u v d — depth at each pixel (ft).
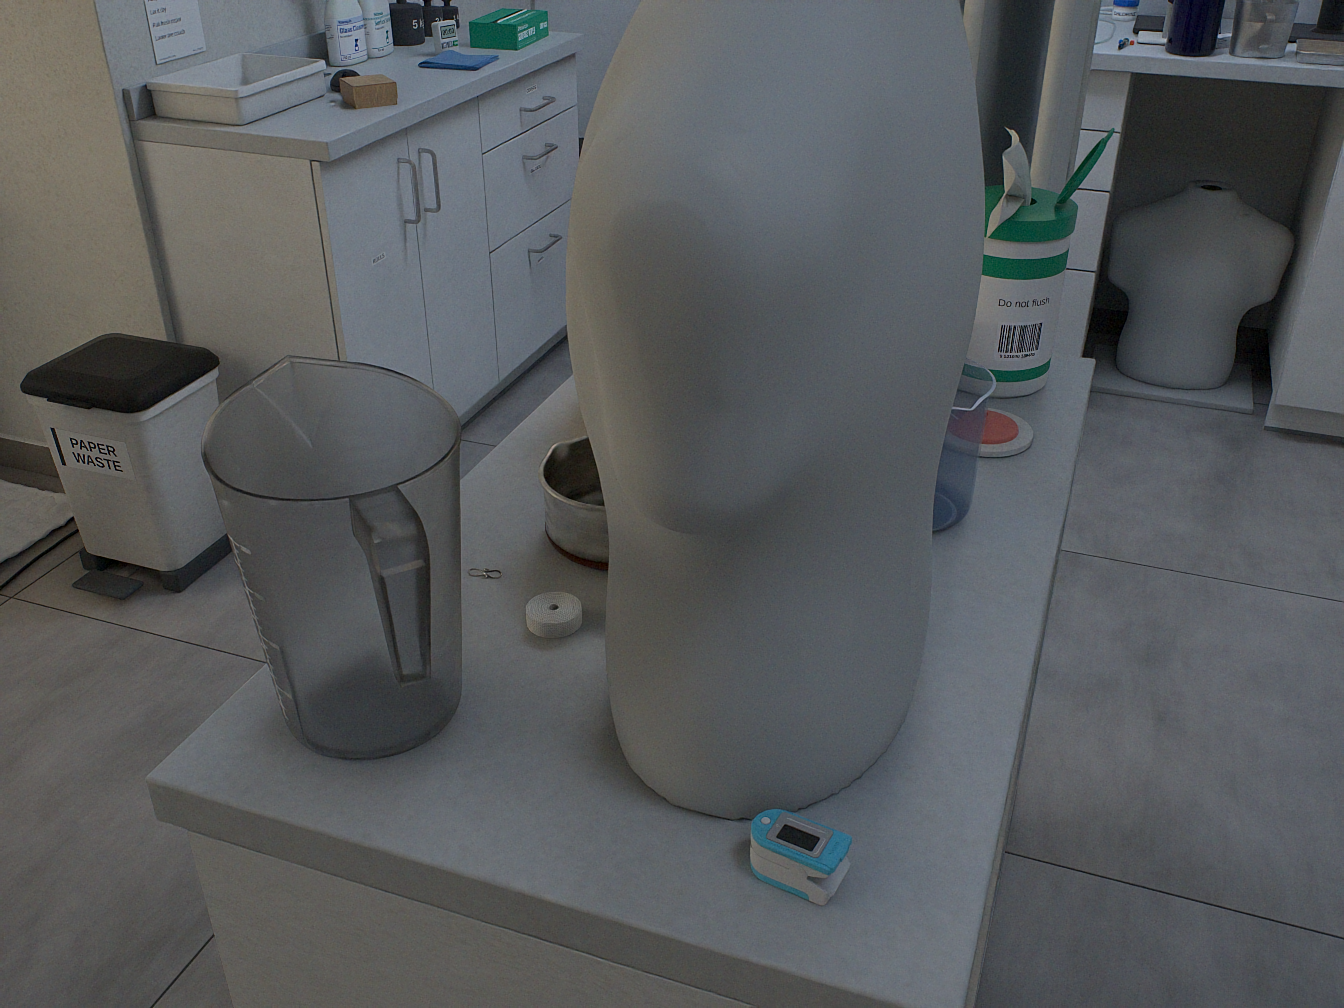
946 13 2.051
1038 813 6.677
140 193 8.225
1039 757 7.054
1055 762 7.020
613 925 2.333
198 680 7.617
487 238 9.866
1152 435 10.455
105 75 7.826
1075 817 6.653
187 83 8.292
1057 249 3.999
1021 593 3.239
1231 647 7.942
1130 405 10.944
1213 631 8.089
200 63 8.527
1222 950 5.909
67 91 7.987
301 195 7.831
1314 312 9.773
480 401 10.713
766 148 1.681
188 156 7.990
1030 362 4.172
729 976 2.287
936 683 2.920
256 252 8.167
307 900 2.644
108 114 7.962
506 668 2.962
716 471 1.888
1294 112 10.844
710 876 2.410
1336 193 9.325
